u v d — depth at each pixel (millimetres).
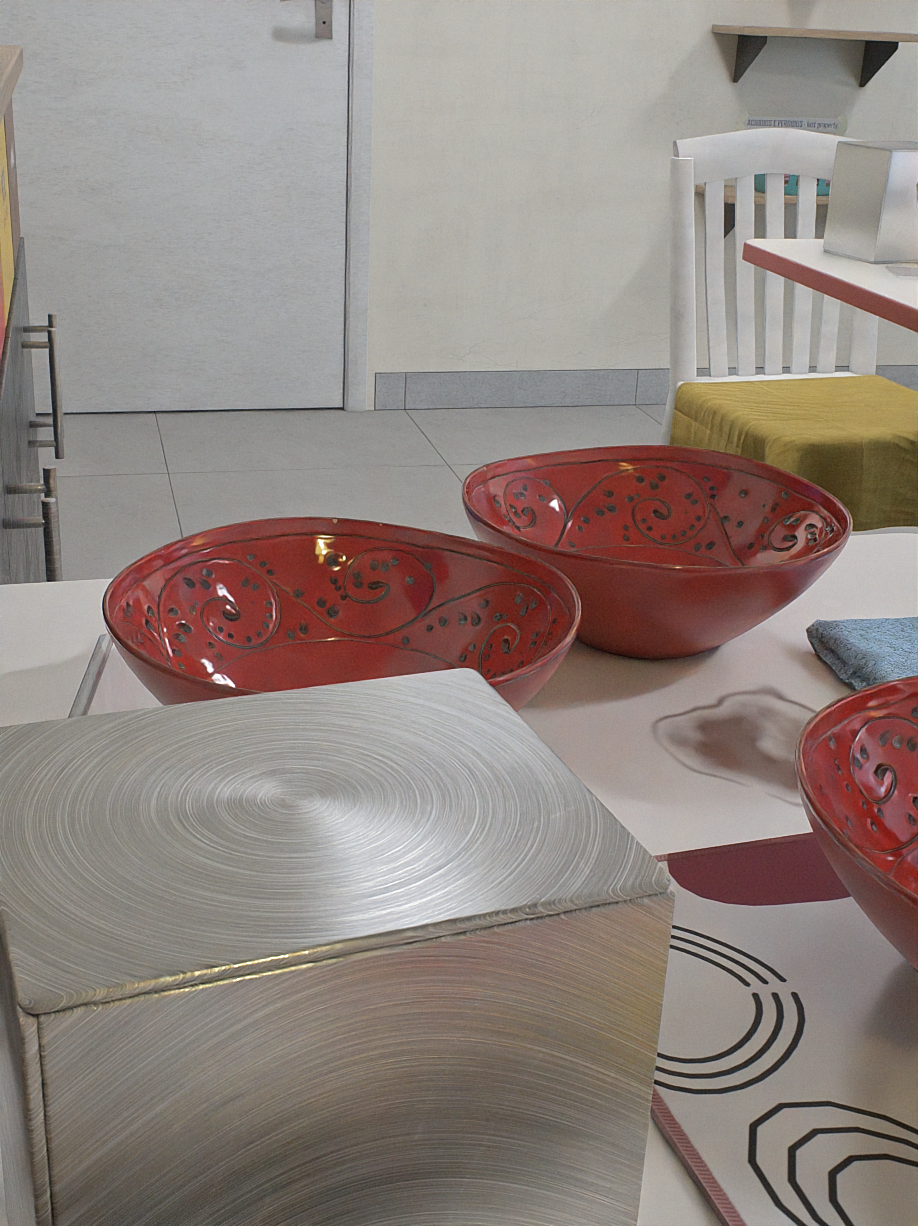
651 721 682
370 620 695
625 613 690
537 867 294
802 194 2663
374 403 4011
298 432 3784
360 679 681
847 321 4255
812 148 2646
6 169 1794
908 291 1774
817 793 498
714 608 683
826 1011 484
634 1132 314
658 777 633
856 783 529
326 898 280
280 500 3278
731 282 4126
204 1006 261
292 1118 278
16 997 251
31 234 3647
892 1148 426
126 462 3486
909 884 519
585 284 4028
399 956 273
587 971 292
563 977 290
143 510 3176
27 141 3565
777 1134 430
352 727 346
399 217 3842
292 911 276
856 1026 477
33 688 686
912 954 441
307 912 276
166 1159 270
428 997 279
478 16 3700
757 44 3766
